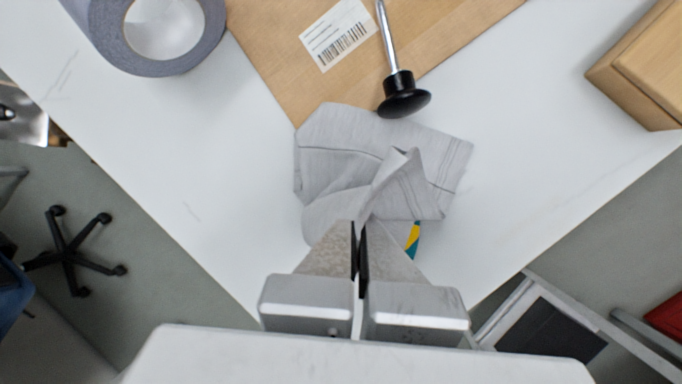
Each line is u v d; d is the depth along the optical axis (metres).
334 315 0.063
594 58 0.258
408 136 0.289
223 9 0.275
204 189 0.342
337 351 0.054
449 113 0.285
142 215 1.406
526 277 1.051
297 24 0.292
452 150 0.286
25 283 1.017
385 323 0.062
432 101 0.286
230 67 0.314
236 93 0.317
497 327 1.058
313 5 0.286
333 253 0.085
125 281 1.484
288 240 0.334
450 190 0.290
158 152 0.344
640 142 0.262
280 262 0.340
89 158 1.405
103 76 0.340
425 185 0.252
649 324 1.109
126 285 1.487
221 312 1.418
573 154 0.273
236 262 0.350
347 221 0.104
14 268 1.027
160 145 0.342
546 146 0.275
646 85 0.224
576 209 0.280
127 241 1.444
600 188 0.273
